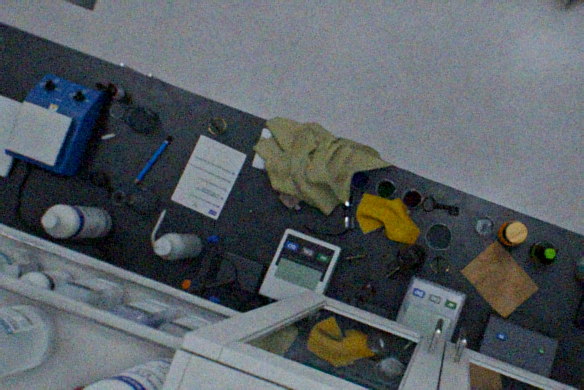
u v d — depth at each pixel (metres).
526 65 2.769
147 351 0.993
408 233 1.811
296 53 2.768
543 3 2.780
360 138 2.755
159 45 2.767
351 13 2.775
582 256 1.839
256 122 1.851
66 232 1.660
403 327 1.253
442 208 1.833
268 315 0.936
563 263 1.838
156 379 0.896
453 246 1.839
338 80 2.764
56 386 0.990
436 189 1.845
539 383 1.229
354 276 1.835
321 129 1.949
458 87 2.764
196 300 1.304
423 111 2.760
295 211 1.842
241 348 0.727
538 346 1.700
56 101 1.777
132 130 1.849
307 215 1.841
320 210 1.842
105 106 1.852
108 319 0.994
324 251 1.801
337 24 2.773
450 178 2.749
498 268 1.836
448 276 1.836
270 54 2.767
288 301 1.092
